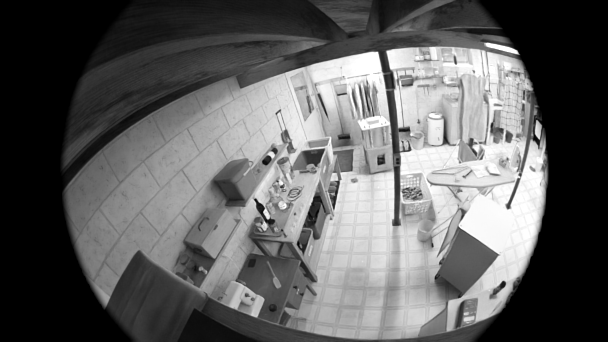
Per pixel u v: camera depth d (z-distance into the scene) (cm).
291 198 190.2
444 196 221.6
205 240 95.6
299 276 142.7
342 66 326.6
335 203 283.5
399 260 178.1
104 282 41.0
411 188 253.7
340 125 401.4
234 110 159.1
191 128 116.4
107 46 7.3
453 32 84.1
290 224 160.6
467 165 137.0
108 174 60.0
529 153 176.7
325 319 149.7
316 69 343.7
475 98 111.1
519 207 133.0
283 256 185.9
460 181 127.1
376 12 91.3
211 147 133.3
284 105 249.9
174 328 15.0
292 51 151.1
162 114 94.2
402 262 174.6
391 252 190.2
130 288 21.0
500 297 41.1
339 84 349.7
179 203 103.6
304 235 215.7
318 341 14.5
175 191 101.8
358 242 217.7
